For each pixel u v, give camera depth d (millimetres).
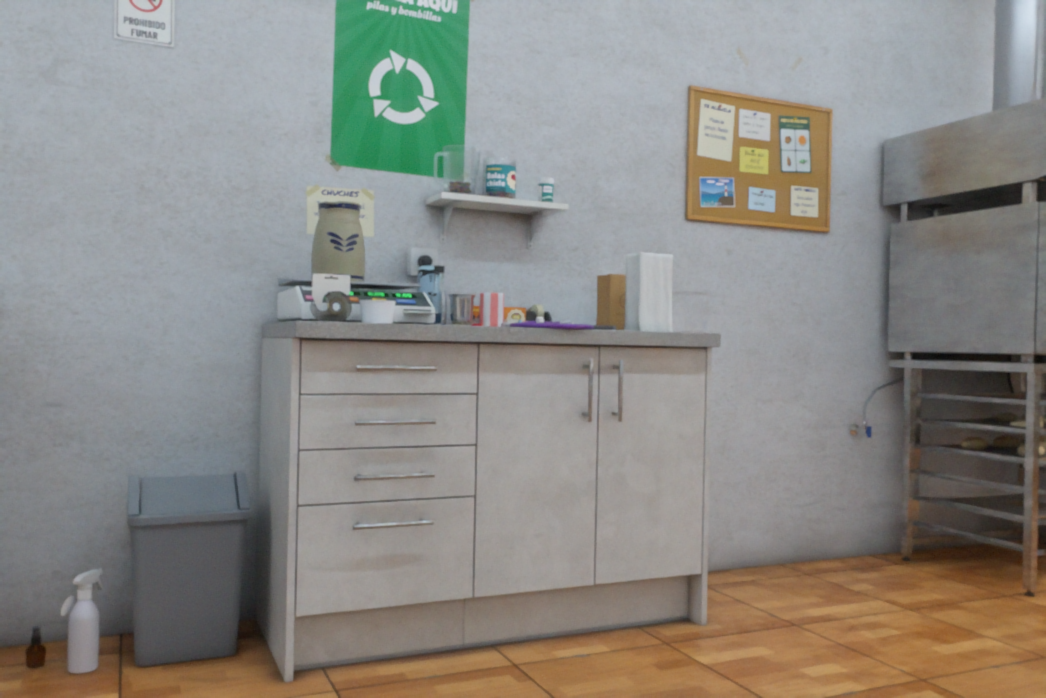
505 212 2845
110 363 2375
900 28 3543
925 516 3636
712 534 3197
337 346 2118
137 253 2399
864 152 3474
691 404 2543
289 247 2565
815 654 2348
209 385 2479
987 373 3777
